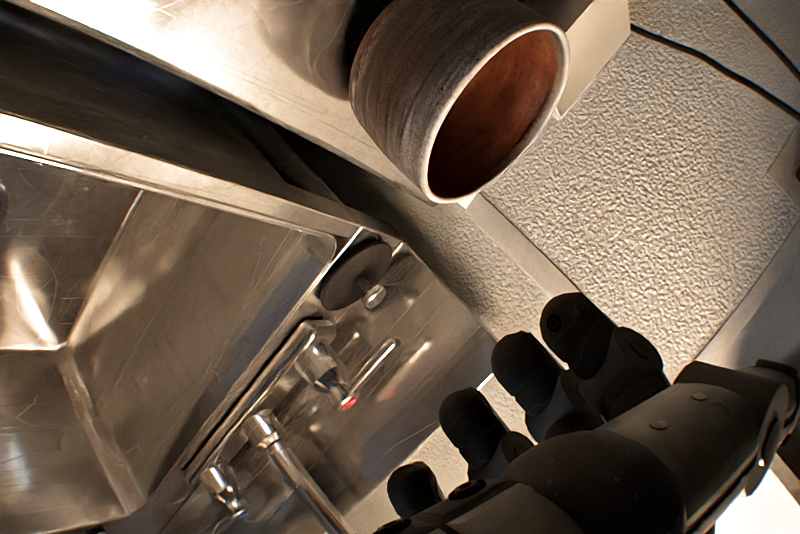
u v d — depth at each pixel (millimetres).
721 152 406
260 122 546
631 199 444
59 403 553
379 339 510
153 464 525
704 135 414
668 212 428
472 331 471
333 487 519
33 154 179
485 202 503
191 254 514
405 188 439
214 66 222
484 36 220
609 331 103
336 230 410
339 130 324
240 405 498
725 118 404
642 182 440
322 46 261
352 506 508
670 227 426
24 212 444
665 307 423
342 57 277
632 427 51
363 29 271
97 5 155
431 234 528
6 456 427
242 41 223
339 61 278
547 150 482
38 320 555
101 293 588
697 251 413
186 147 279
